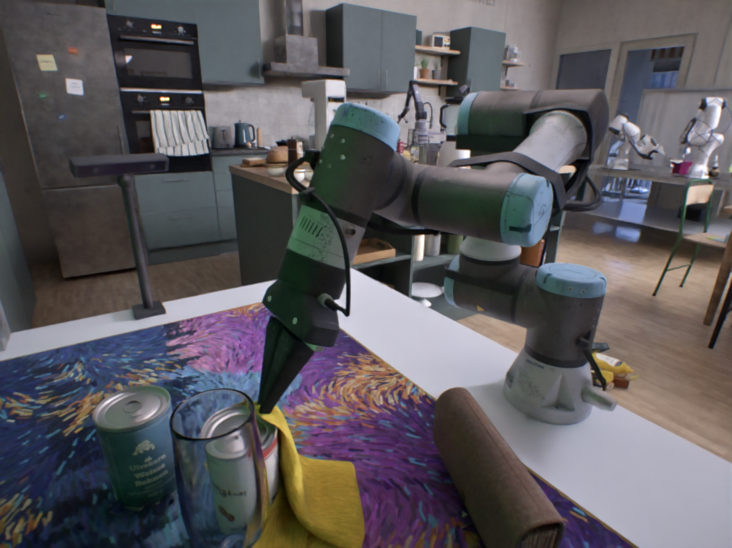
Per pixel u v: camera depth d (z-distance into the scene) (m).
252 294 1.014
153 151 3.681
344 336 0.823
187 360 0.731
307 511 0.419
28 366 0.703
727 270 2.483
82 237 3.106
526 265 0.661
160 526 0.431
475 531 0.430
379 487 0.484
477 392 0.659
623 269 3.642
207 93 3.835
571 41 5.896
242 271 2.606
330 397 0.641
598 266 3.708
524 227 0.358
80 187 3.006
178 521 0.437
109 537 0.417
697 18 4.659
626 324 2.631
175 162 3.341
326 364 0.727
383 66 4.336
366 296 1.014
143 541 0.414
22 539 0.411
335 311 0.381
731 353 2.305
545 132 0.440
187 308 0.934
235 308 0.936
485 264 0.606
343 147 0.357
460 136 0.568
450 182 0.388
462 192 0.378
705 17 4.597
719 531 0.432
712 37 4.582
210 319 0.882
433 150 2.145
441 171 0.402
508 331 2.521
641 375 2.093
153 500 0.448
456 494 0.476
